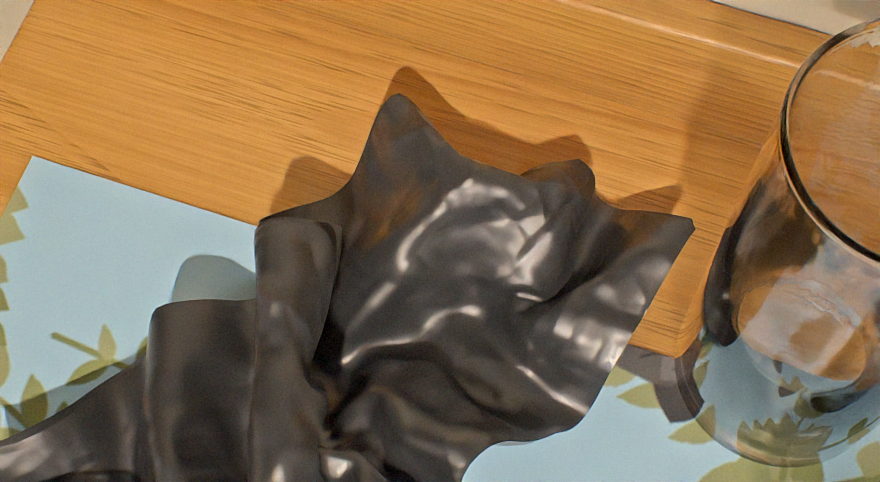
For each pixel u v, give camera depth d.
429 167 0.403
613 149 0.446
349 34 0.464
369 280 0.405
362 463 0.364
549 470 0.404
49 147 0.448
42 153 0.447
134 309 0.424
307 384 0.355
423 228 0.399
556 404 0.407
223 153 0.446
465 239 0.404
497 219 0.399
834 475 0.402
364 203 0.427
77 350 0.419
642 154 0.445
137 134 0.449
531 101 0.453
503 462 0.405
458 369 0.407
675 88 0.432
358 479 0.359
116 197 0.439
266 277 0.367
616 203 0.438
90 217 0.437
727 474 0.403
